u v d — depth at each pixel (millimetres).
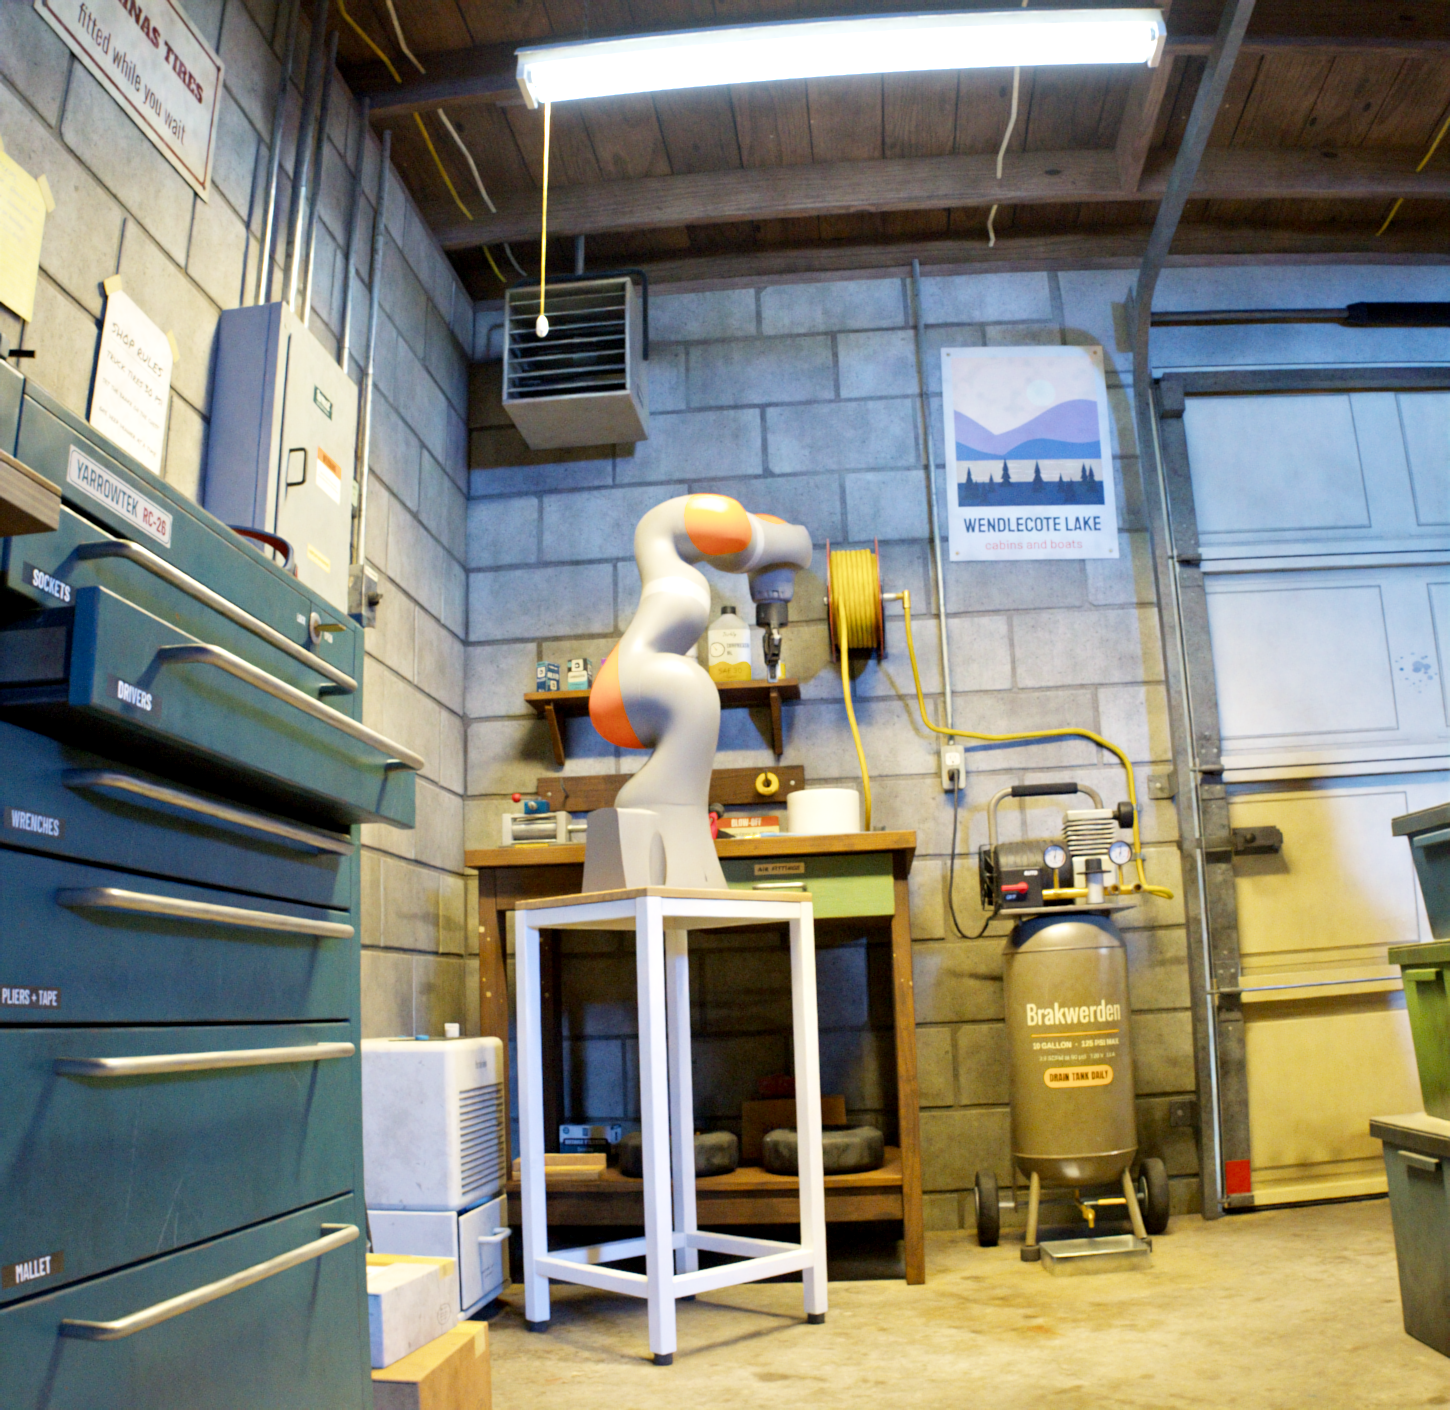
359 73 2927
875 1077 3298
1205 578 3447
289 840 1211
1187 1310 2214
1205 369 3522
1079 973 2878
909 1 2826
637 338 3427
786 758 3473
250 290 2316
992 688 3461
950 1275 2677
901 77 3098
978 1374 1933
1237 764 3313
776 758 3480
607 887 2375
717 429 3664
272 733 1029
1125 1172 2837
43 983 805
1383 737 3326
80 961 851
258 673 920
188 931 1007
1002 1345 2093
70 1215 804
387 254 3065
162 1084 945
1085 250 3749
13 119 1561
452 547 3529
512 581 3630
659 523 2737
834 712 3485
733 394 3681
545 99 2468
